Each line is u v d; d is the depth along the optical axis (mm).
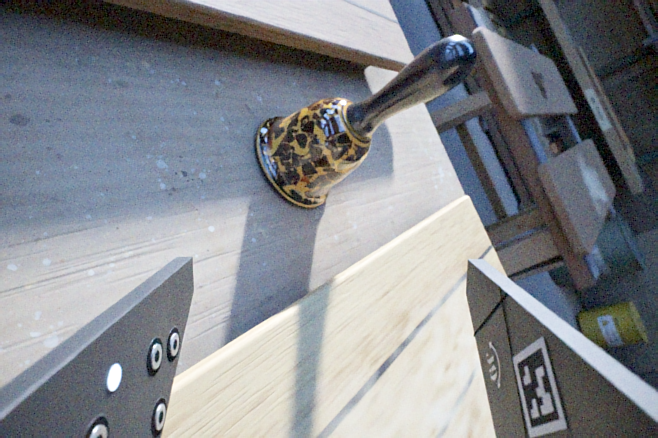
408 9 3141
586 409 65
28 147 193
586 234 1016
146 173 232
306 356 217
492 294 102
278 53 365
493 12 3458
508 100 981
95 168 212
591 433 63
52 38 220
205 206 252
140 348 89
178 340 110
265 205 288
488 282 105
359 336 251
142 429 90
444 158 556
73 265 189
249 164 291
